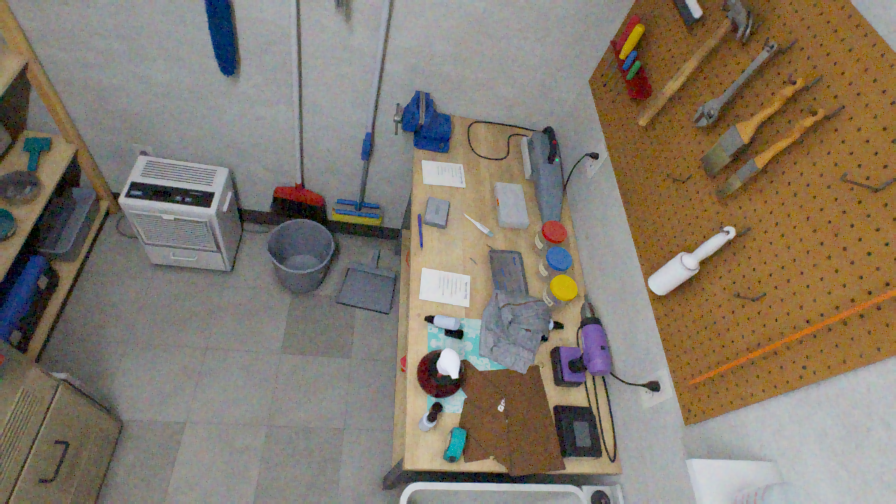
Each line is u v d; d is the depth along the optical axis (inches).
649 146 48.08
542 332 51.75
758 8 36.44
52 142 71.65
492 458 44.99
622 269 51.78
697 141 41.32
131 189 69.16
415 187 60.99
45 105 66.11
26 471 47.64
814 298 29.47
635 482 45.49
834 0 30.57
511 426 47.00
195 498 66.98
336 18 57.99
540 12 57.62
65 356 72.73
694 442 38.83
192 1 56.01
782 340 29.88
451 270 55.41
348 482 72.59
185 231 74.20
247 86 66.26
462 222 59.70
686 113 43.16
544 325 51.83
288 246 87.87
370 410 79.10
